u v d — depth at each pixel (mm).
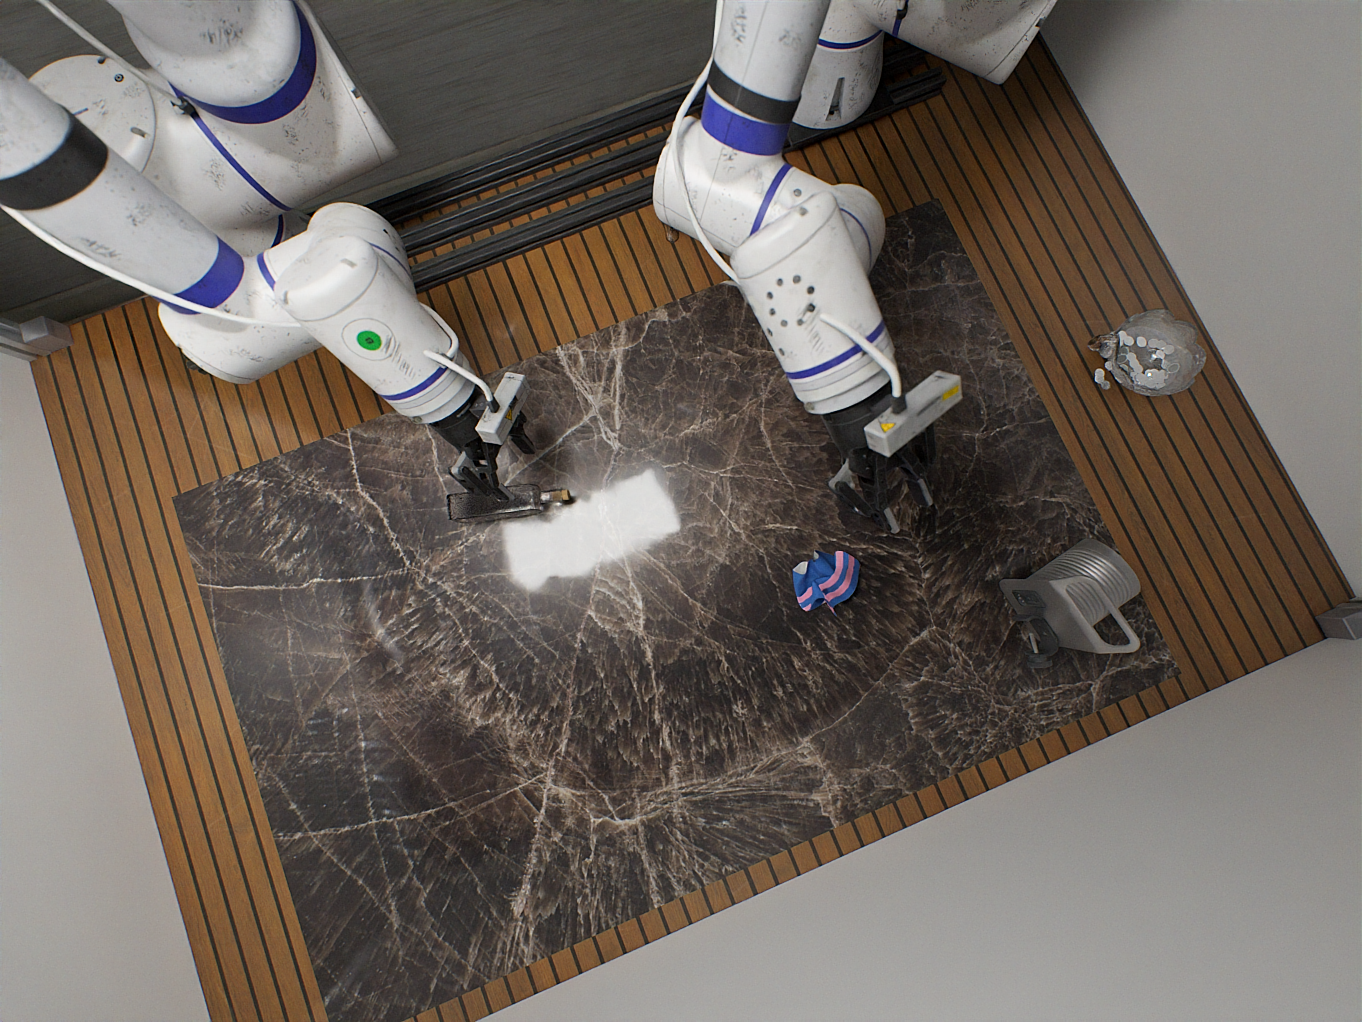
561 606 782
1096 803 642
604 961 725
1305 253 689
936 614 780
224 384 824
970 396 821
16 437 769
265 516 799
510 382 580
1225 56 687
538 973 723
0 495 723
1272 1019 371
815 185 480
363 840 743
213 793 752
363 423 816
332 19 1231
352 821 746
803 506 800
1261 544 793
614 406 819
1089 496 802
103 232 399
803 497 802
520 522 797
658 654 774
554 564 790
